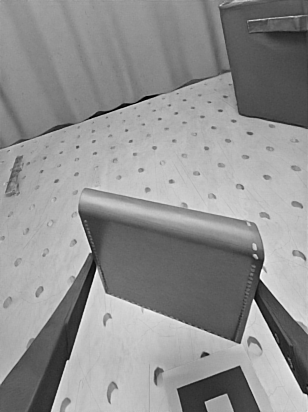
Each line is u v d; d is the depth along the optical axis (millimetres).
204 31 683
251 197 333
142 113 651
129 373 216
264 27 396
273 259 260
